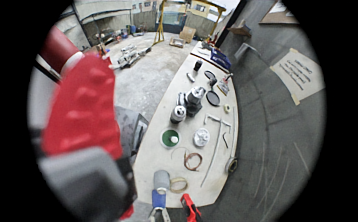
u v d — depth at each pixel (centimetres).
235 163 24.1
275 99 12.1
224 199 11.9
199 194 17.2
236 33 40.7
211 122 33.6
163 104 32.0
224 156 27.8
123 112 42.6
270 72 13.4
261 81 22.3
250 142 23.5
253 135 23.3
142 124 84.2
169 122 29.6
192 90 25.1
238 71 50.0
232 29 36.2
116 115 40.3
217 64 63.9
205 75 46.7
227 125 35.1
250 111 31.1
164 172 19.0
